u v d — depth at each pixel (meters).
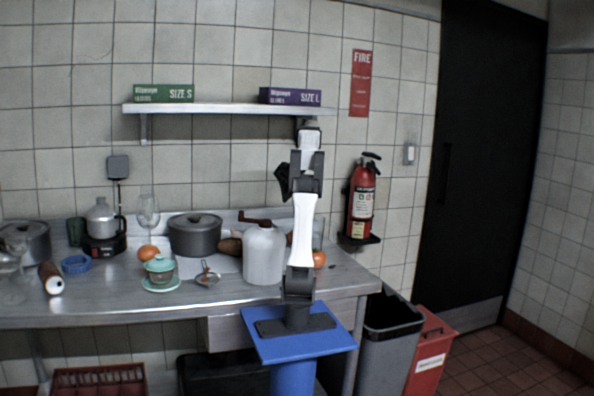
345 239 1.782
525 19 1.993
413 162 1.909
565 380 1.900
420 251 2.061
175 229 1.323
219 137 1.565
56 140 1.345
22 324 0.893
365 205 1.716
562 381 1.894
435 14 1.761
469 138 2.027
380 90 1.758
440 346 1.743
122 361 1.649
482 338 2.388
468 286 2.318
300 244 0.984
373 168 1.650
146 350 1.677
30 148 1.314
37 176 1.348
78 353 1.566
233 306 1.094
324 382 1.876
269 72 1.567
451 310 2.315
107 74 1.355
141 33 1.360
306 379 0.964
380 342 1.454
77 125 1.361
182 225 1.345
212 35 1.453
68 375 1.445
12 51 1.203
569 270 2.022
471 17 1.851
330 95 1.681
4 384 1.469
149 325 1.654
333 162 1.765
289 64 1.587
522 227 2.353
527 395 1.812
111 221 1.319
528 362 2.096
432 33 1.780
